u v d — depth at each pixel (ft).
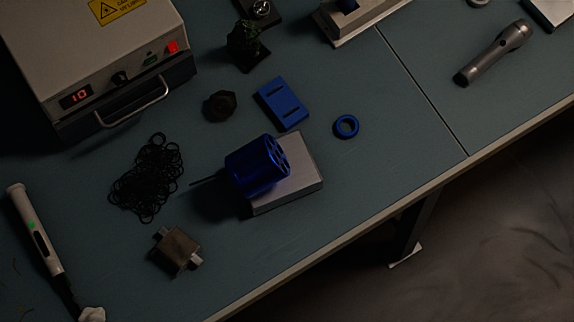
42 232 4.852
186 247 4.819
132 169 5.000
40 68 4.606
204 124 5.126
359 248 7.535
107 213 4.977
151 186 4.947
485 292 7.421
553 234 7.560
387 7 5.270
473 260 7.500
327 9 5.157
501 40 5.149
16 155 5.079
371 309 7.386
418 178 5.025
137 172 4.993
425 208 6.199
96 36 4.656
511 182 7.695
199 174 5.039
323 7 5.169
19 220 4.968
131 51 4.640
